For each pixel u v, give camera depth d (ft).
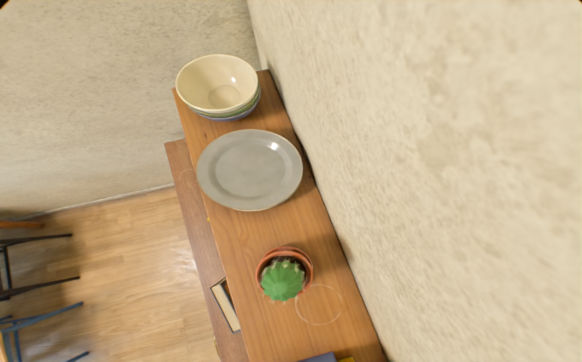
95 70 2.082
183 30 1.902
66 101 2.361
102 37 1.809
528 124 0.230
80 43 1.816
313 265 1.571
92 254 5.561
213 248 3.013
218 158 1.616
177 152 3.315
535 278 0.283
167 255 5.557
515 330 0.344
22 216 5.540
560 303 0.264
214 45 2.109
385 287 0.924
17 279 5.434
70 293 5.366
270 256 1.316
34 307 5.299
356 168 0.758
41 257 5.546
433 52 0.307
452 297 0.476
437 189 0.399
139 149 3.683
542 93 0.210
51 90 2.188
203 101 1.662
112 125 2.916
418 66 0.340
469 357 0.498
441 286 0.502
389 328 1.108
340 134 0.790
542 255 0.264
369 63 0.462
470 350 0.484
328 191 1.365
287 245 1.601
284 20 0.950
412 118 0.396
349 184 0.900
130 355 5.082
